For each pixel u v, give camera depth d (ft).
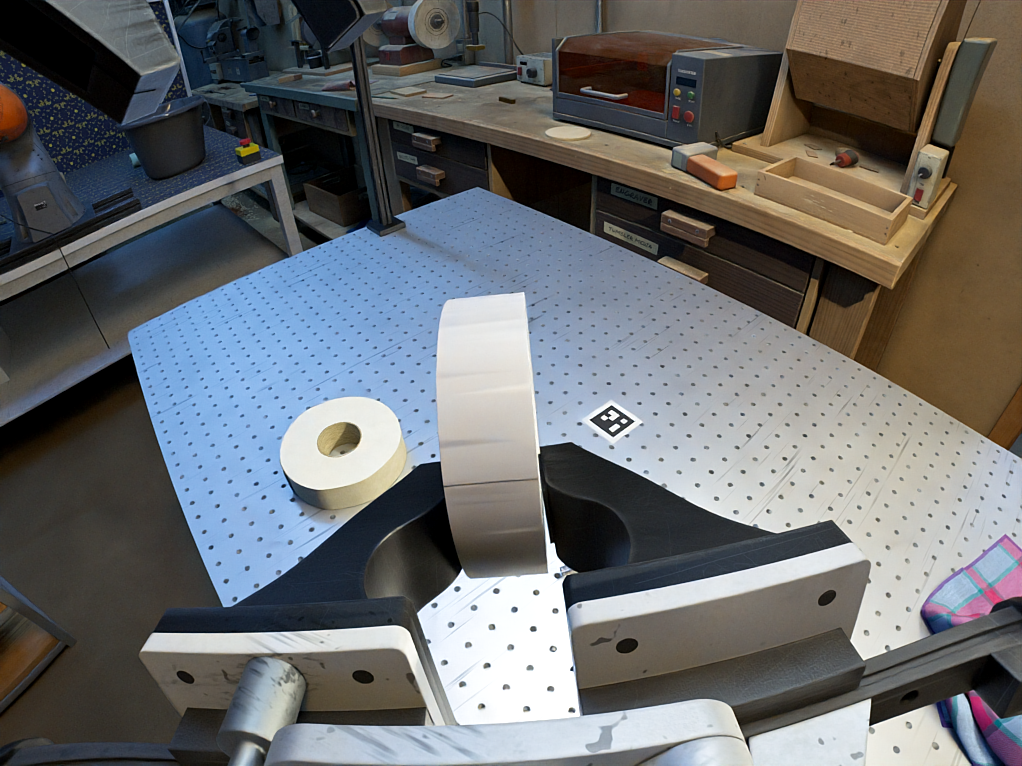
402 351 2.484
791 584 0.213
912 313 4.037
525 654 1.421
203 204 5.326
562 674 1.371
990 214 3.164
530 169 4.665
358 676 0.218
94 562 4.249
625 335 2.512
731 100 3.303
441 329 0.387
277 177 5.802
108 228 4.642
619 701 0.217
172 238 7.949
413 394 2.257
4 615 3.062
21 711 3.192
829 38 2.653
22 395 5.013
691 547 0.292
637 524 0.324
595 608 0.219
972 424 3.953
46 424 5.747
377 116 5.406
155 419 2.191
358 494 1.800
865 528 1.642
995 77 2.755
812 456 1.905
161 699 3.343
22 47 0.235
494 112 4.368
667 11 4.354
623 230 3.633
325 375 2.376
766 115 3.733
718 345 2.432
